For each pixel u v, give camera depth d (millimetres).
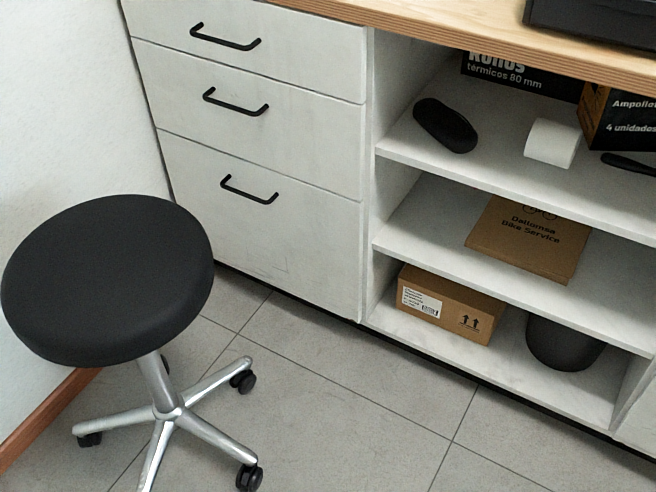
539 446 1393
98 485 1360
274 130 1204
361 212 1239
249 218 1449
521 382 1386
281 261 1498
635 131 1077
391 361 1560
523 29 858
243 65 1132
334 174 1196
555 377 1392
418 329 1495
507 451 1387
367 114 1080
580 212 1004
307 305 1688
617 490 1319
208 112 1274
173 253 993
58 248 1007
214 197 1469
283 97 1132
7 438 1371
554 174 1071
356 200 1212
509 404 1468
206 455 1401
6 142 1107
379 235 1343
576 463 1363
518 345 1455
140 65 1290
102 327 896
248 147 1280
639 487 1321
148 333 905
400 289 1480
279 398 1497
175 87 1277
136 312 913
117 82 1288
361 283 1408
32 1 1054
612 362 1415
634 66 784
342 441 1415
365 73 1017
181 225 1038
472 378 1505
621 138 1090
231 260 1623
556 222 1328
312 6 968
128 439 1434
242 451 1295
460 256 1294
